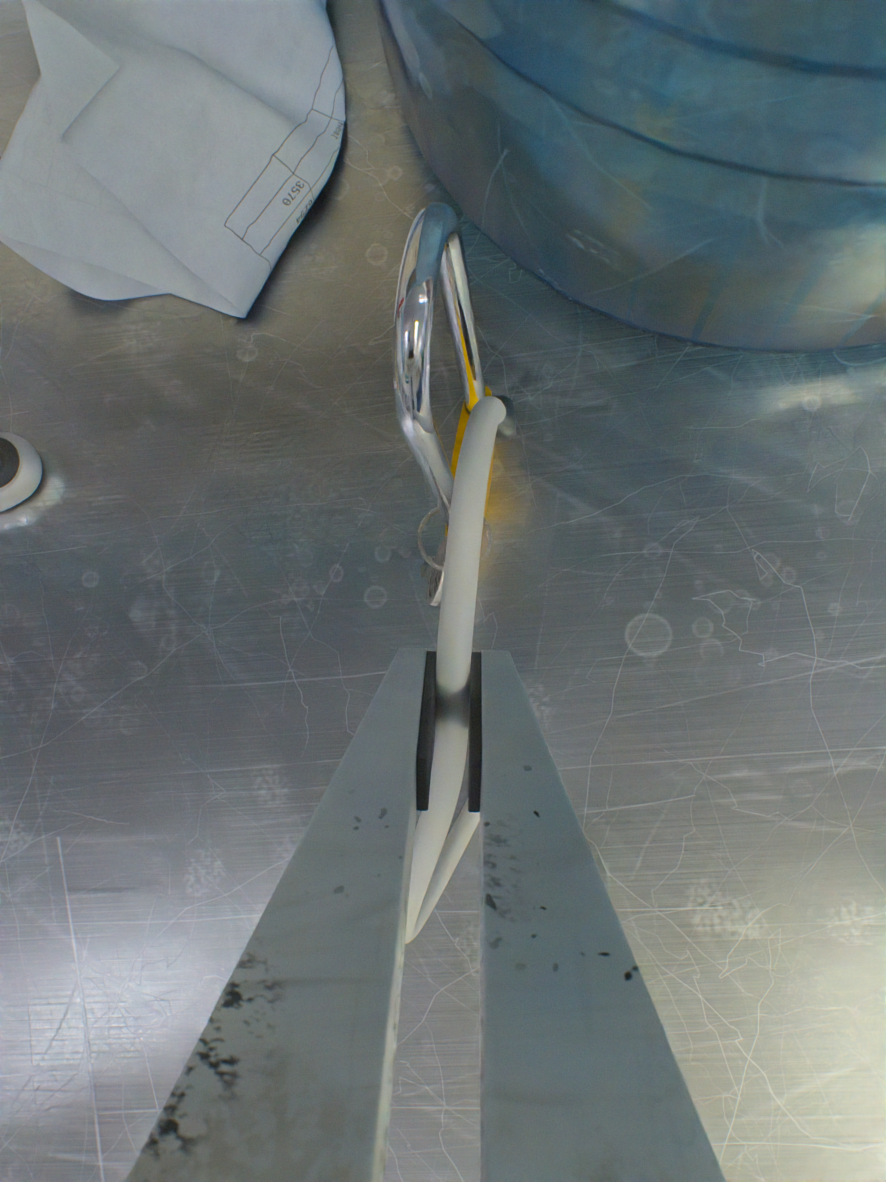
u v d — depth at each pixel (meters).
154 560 0.283
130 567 0.283
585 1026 0.091
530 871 0.111
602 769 0.259
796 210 0.273
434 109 0.292
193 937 0.266
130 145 0.258
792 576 0.260
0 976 0.271
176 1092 0.084
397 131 0.292
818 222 0.272
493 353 0.279
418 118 0.292
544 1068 0.087
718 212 0.276
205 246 0.278
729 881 0.251
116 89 0.257
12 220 0.267
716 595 0.261
